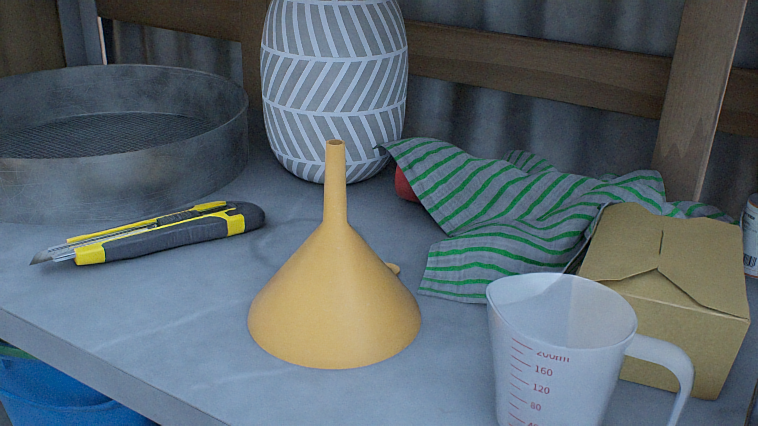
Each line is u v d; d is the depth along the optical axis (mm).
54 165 587
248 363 451
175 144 624
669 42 720
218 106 834
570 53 742
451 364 456
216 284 533
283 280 474
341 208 459
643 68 710
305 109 642
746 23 681
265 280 540
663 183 677
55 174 591
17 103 808
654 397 432
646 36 727
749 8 675
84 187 600
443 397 427
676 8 705
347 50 619
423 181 626
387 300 470
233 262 563
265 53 653
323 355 448
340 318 452
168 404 429
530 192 592
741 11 623
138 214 629
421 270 560
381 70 638
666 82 703
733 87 673
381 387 434
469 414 414
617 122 767
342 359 448
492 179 604
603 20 742
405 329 473
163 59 1098
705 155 670
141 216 630
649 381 439
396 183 647
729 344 405
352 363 449
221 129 665
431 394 429
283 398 422
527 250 539
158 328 481
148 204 630
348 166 670
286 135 664
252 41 897
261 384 433
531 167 696
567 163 826
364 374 444
